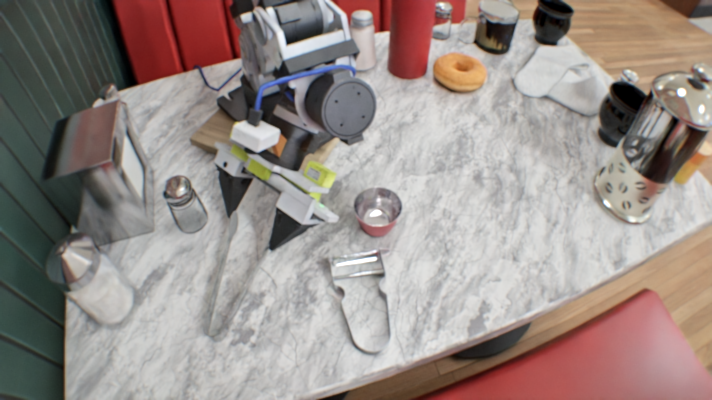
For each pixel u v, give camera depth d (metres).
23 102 0.510
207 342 0.446
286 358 0.439
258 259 0.516
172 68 1.125
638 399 0.643
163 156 0.626
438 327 0.463
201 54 1.130
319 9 0.416
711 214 0.564
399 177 0.601
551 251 0.525
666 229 0.545
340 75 0.378
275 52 0.413
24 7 0.538
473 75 0.703
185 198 0.486
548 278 0.500
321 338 0.455
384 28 1.279
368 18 0.684
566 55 0.806
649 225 0.550
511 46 0.841
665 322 0.739
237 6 0.469
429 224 0.551
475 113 0.692
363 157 0.624
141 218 0.508
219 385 0.416
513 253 0.523
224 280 0.496
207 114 0.687
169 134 0.658
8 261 0.411
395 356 0.442
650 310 0.760
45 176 0.404
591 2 2.814
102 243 0.516
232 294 0.485
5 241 0.413
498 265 0.513
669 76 0.416
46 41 0.604
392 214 0.546
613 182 0.542
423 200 0.576
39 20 0.583
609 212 0.557
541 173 0.610
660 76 0.431
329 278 0.501
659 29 2.656
